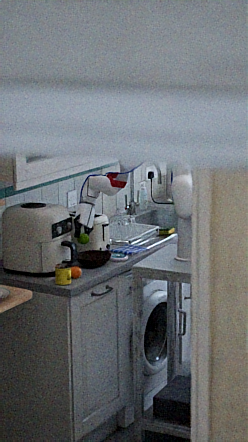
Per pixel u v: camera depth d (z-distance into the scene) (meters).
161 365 4.876
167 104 0.763
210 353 2.570
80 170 4.540
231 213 2.451
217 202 2.466
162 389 4.595
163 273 4.257
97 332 4.331
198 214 2.492
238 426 2.577
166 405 4.485
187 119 0.756
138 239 4.927
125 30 0.789
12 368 4.344
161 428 4.445
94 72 0.814
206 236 2.486
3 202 4.065
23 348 4.281
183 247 4.376
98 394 4.400
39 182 4.252
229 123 0.737
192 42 0.758
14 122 0.860
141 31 0.781
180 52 0.766
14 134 0.856
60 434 4.272
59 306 4.116
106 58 0.804
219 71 0.751
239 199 2.430
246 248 2.449
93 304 4.282
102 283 4.320
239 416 2.569
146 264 4.340
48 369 4.228
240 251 2.460
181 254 4.391
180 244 4.384
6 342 4.330
